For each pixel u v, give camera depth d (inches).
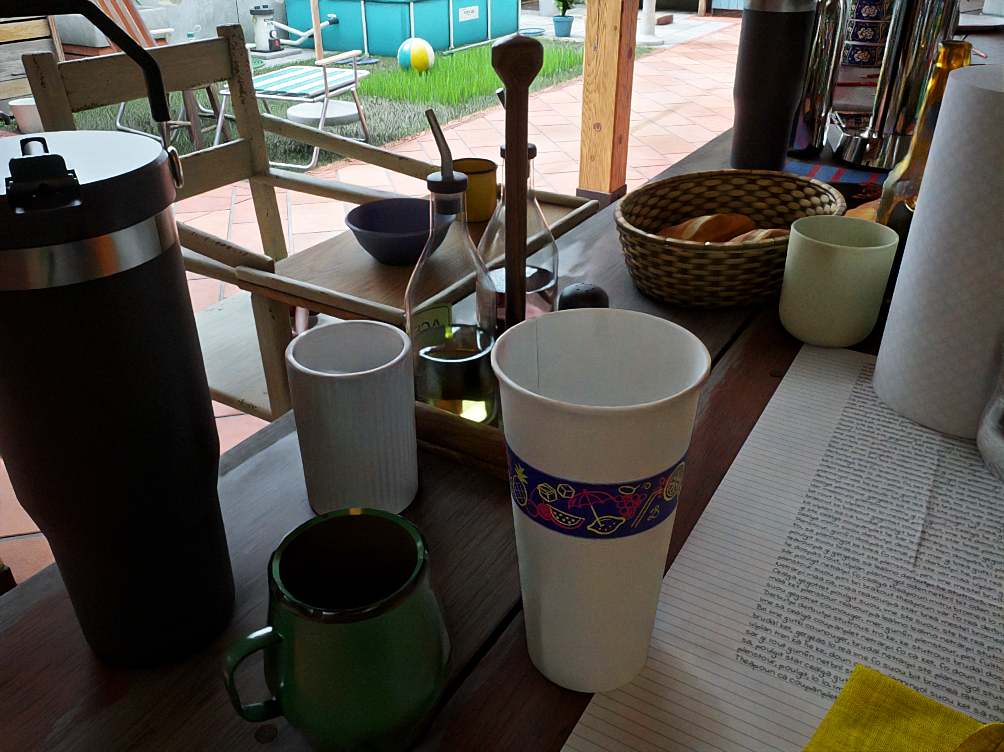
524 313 23.02
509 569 18.61
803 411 24.26
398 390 18.70
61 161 11.76
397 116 190.23
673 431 12.74
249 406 41.01
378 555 15.09
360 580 15.64
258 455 22.45
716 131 179.76
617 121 125.41
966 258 21.18
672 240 28.35
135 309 12.73
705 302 29.85
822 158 48.03
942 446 22.69
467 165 42.03
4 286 11.73
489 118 190.68
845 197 40.71
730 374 26.26
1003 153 19.75
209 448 15.06
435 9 268.29
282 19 285.89
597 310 14.97
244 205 136.68
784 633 16.93
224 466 22.02
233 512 20.37
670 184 34.68
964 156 20.56
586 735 14.87
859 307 26.40
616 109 124.15
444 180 19.91
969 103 20.19
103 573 14.73
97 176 11.81
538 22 339.71
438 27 272.00
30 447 13.16
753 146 44.22
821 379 25.87
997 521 19.95
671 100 207.35
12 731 15.01
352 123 186.86
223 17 265.31
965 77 20.94
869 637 16.83
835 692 15.67
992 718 15.16
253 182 51.54
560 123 186.29
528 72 19.49
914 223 22.86
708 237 32.61
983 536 19.49
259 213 52.46
